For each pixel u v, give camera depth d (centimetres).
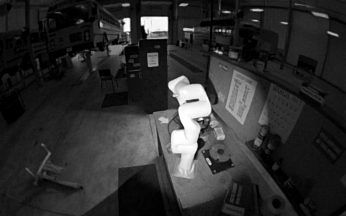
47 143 206.0
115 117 303.6
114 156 204.3
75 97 400.5
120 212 123.6
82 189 141.9
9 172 108.2
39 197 103.9
